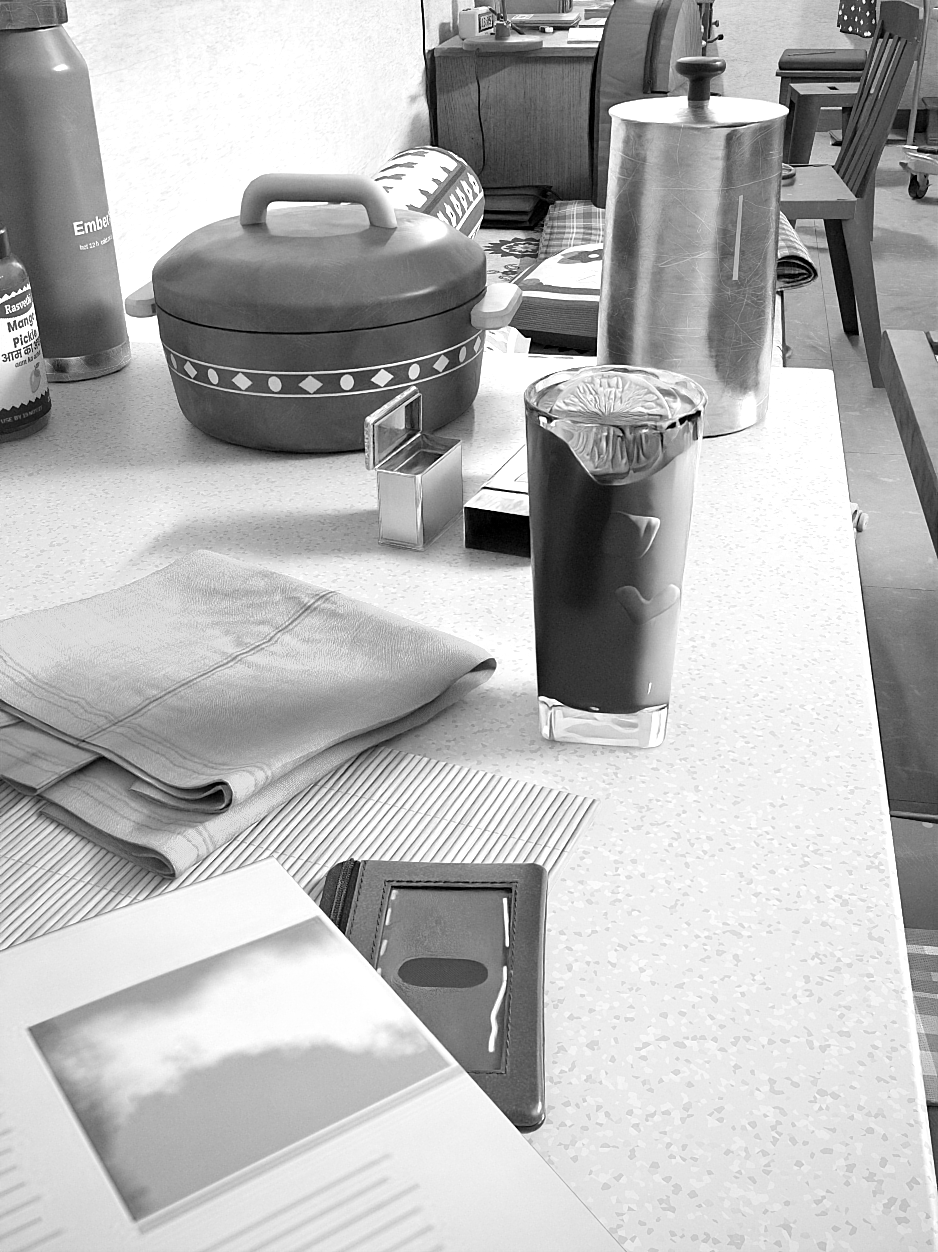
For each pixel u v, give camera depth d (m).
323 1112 0.249
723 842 0.502
